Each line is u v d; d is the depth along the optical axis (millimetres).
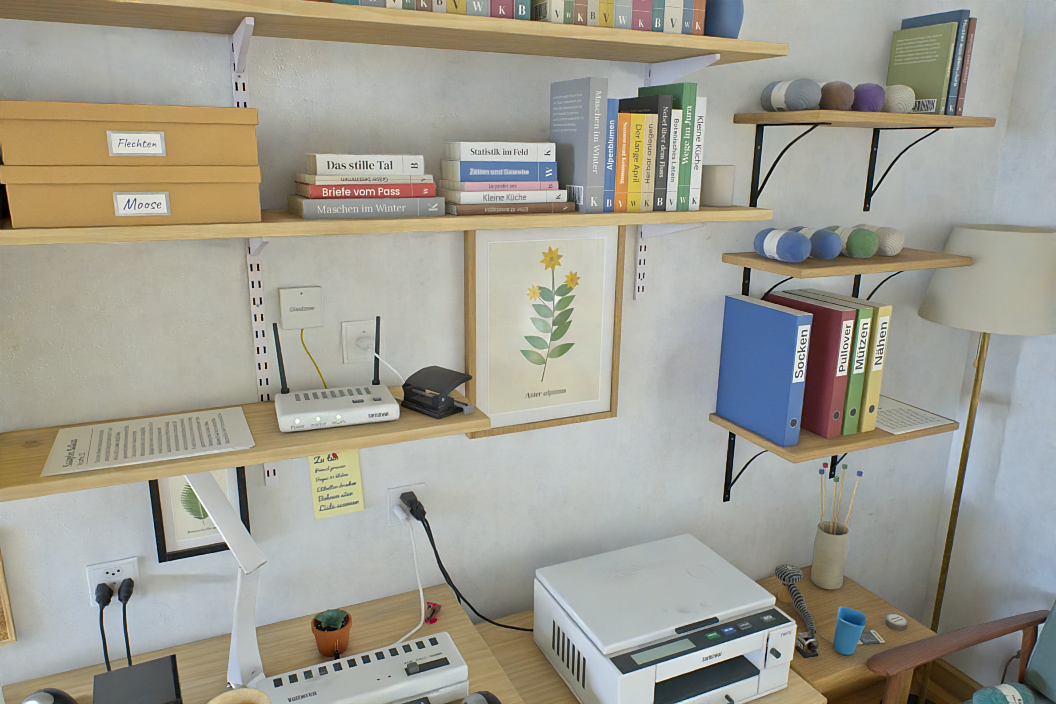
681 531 2065
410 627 1617
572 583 1629
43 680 1443
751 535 2184
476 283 1612
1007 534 2334
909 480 2429
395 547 1708
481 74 1528
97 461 1191
